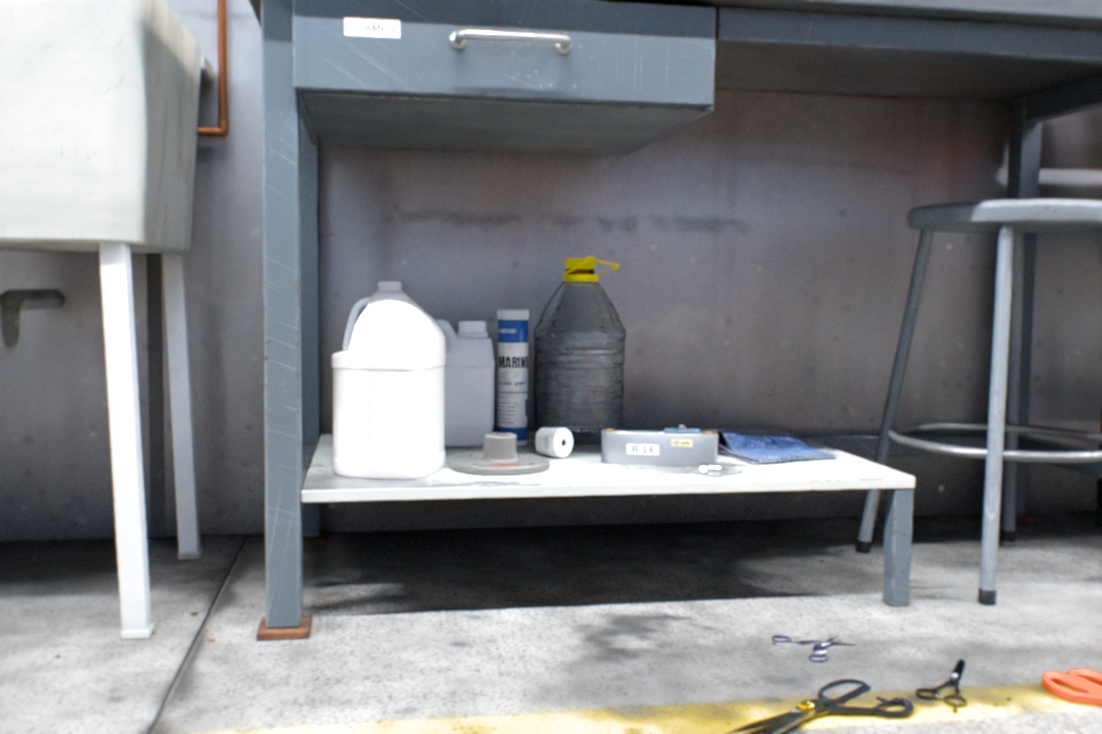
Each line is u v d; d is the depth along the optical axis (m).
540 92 1.383
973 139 2.145
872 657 1.341
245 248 1.914
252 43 1.891
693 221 2.056
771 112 2.067
